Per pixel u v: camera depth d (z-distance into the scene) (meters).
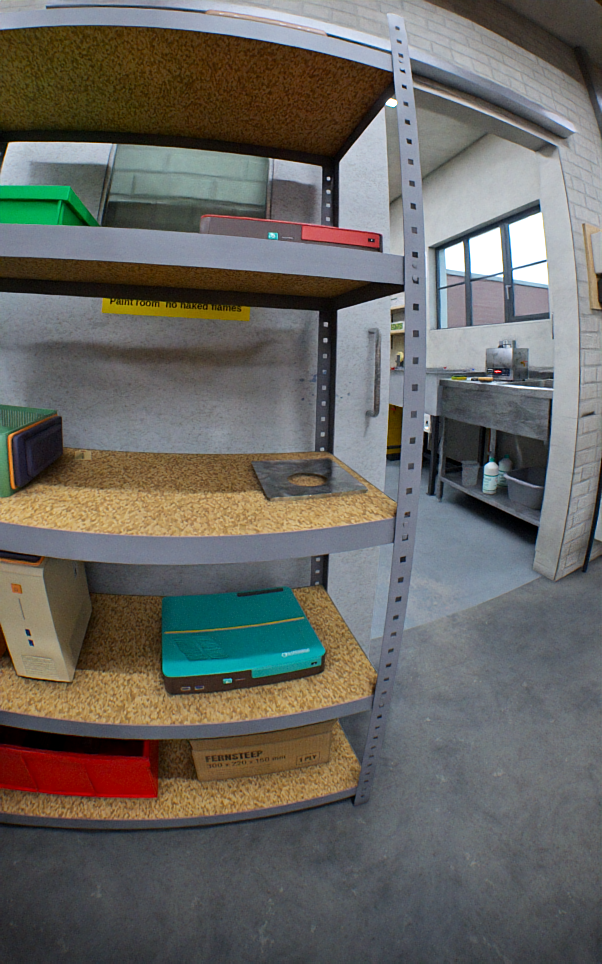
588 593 1.076
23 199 0.430
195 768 0.428
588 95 1.636
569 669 0.705
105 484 0.527
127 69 0.566
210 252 0.441
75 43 0.474
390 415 3.487
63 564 0.489
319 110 0.728
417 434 0.496
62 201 0.451
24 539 0.336
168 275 0.657
